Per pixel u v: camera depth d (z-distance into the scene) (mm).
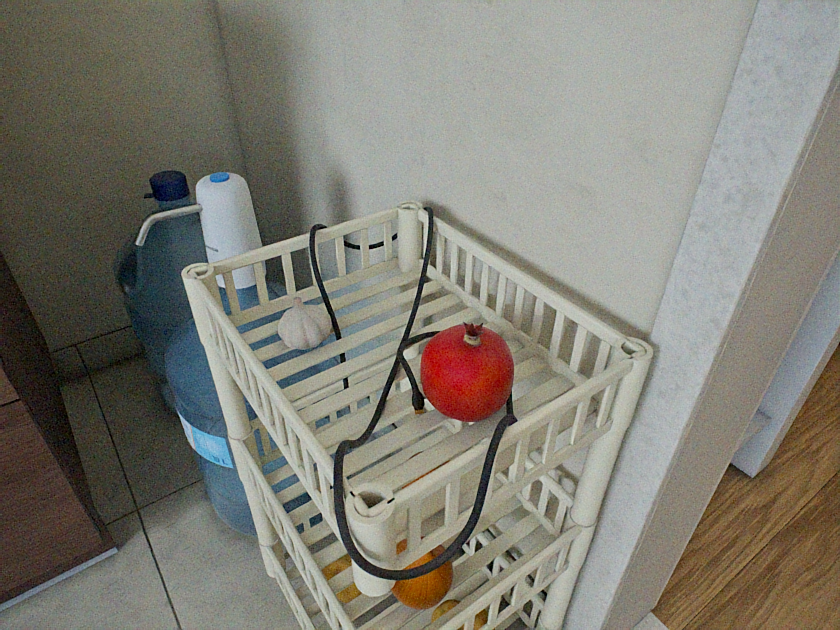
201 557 948
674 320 463
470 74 581
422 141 690
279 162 1107
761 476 1087
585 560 688
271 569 871
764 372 562
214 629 856
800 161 354
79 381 1286
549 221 560
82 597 893
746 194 381
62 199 1112
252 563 940
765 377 575
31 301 1171
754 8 352
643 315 505
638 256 487
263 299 635
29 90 998
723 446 617
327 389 767
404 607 613
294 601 772
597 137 480
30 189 1073
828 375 1316
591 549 670
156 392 1259
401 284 699
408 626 823
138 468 1093
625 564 627
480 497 372
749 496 1050
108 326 1294
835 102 341
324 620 867
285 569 893
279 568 808
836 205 438
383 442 495
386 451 487
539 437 501
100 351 1300
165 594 898
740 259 400
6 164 1031
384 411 525
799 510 1028
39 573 806
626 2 418
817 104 331
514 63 527
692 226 421
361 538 351
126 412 1211
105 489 1054
